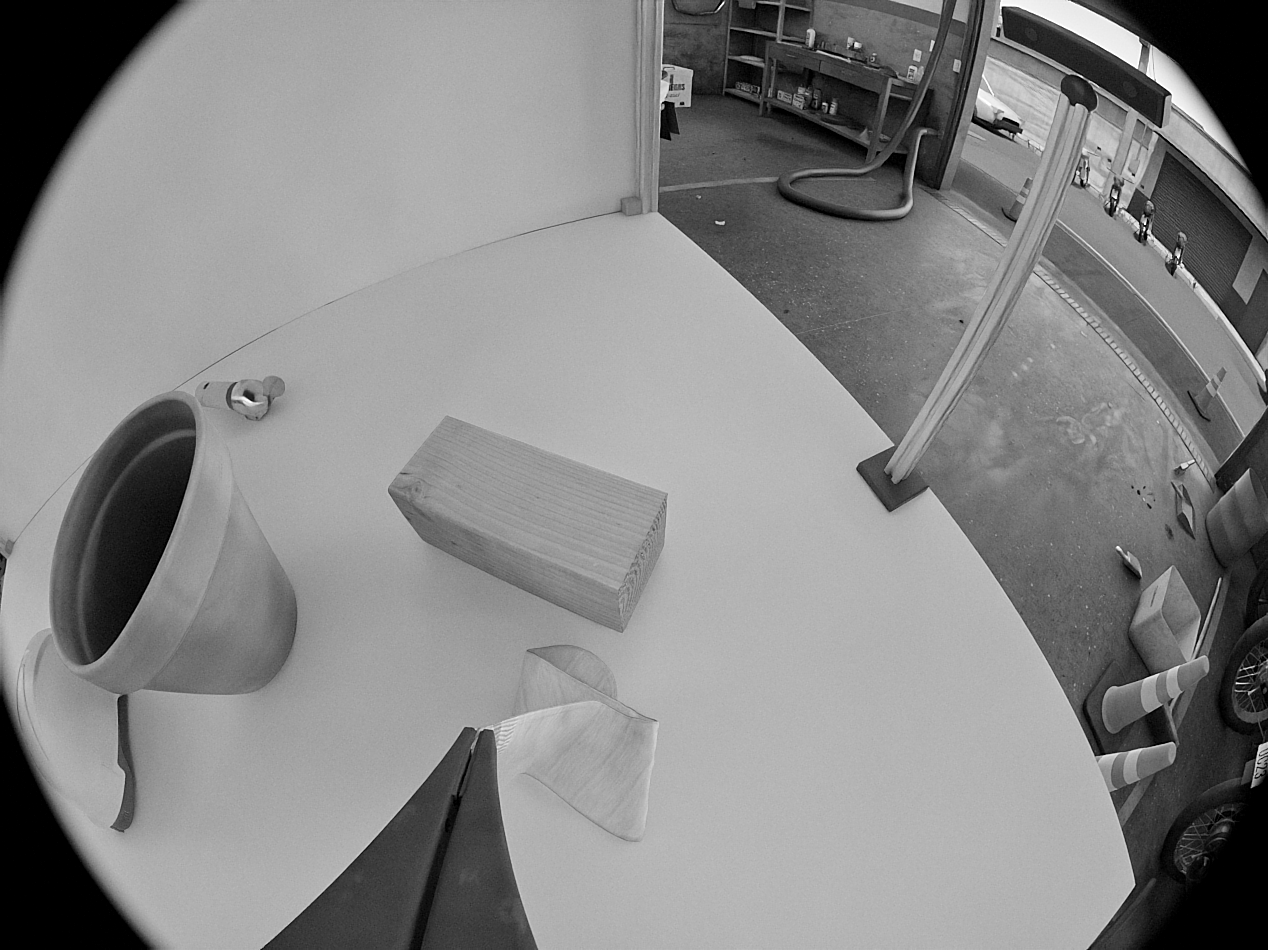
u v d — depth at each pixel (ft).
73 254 0.799
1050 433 5.251
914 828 0.956
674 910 0.875
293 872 0.800
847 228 7.917
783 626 1.294
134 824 0.650
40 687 0.446
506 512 1.139
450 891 0.284
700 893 0.901
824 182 9.285
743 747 1.114
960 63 6.896
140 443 0.874
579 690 1.175
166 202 1.128
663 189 8.469
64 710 0.521
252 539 0.978
